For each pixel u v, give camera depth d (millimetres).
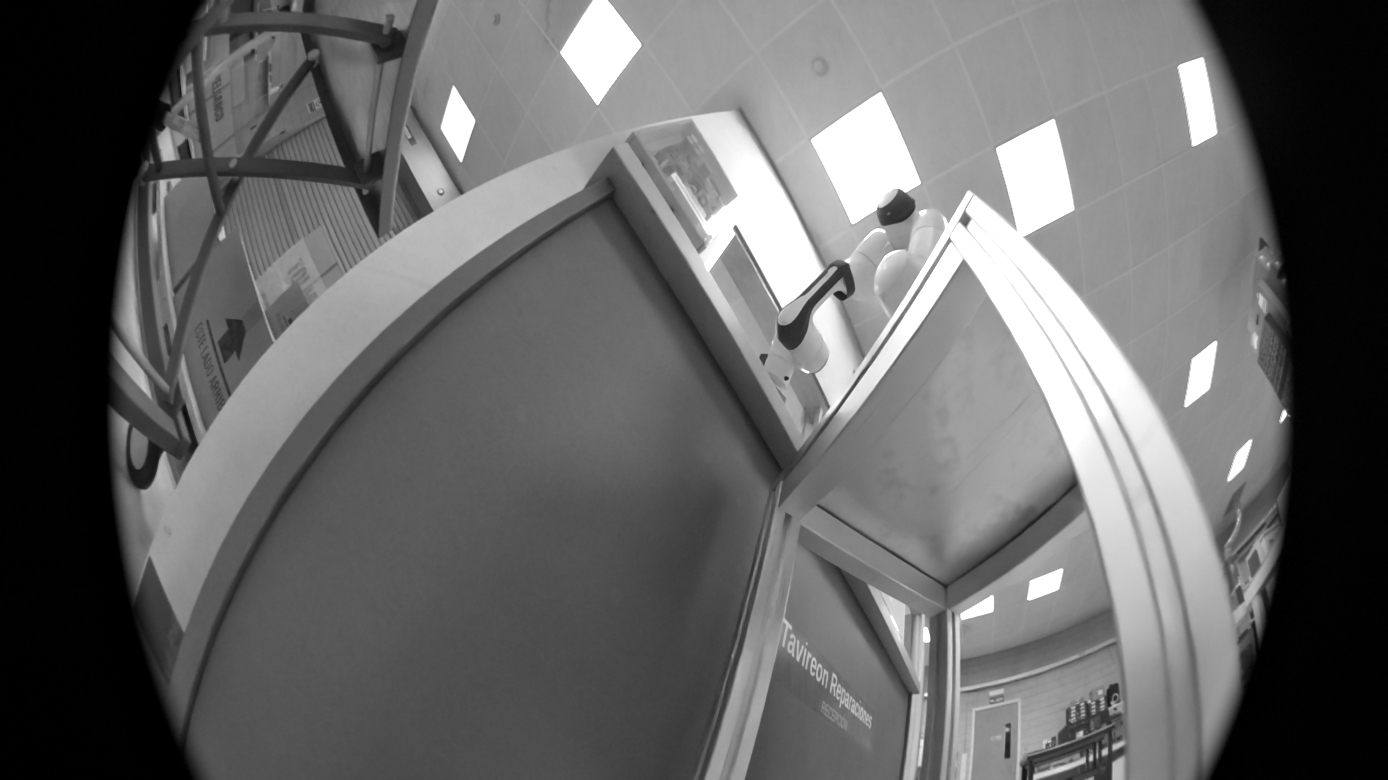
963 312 217
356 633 123
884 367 280
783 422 531
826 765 463
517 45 2094
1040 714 2748
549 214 324
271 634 67
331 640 106
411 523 178
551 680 221
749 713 273
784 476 442
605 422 335
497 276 276
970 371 271
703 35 1781
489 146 2762
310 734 64
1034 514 308
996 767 2807
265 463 178
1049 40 799
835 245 2275
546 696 213
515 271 293
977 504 342
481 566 210
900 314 279
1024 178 1392
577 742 216
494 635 201
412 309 199
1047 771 1785
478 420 238
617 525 314
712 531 410
